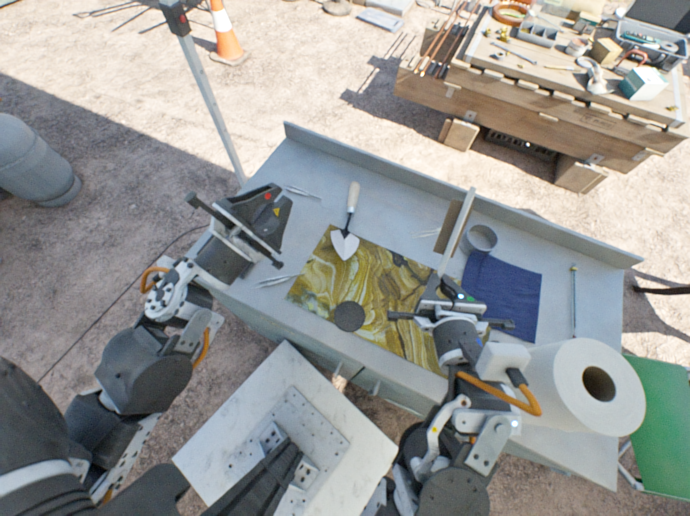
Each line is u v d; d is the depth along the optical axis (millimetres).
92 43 2287
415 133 1992
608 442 517
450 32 1893
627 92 1370
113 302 1366
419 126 2026
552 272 668
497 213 709
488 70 1492
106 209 1596
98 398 323
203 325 342
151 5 2587
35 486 143
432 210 732
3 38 2263
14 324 1299
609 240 1664
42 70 2107
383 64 2343
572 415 327
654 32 1552
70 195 1596
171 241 1526
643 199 1819
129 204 1618
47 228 1526
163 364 314
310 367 835
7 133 1268
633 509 1102
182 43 741
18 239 1487
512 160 1919
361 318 593
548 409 359
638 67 1409
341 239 644
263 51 2346
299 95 2116
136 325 355
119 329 1312
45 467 153
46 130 1842
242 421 766
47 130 1842
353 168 783
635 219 1743
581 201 1787
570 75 1438
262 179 751
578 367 348
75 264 1442
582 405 329
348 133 1960
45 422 172
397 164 730
